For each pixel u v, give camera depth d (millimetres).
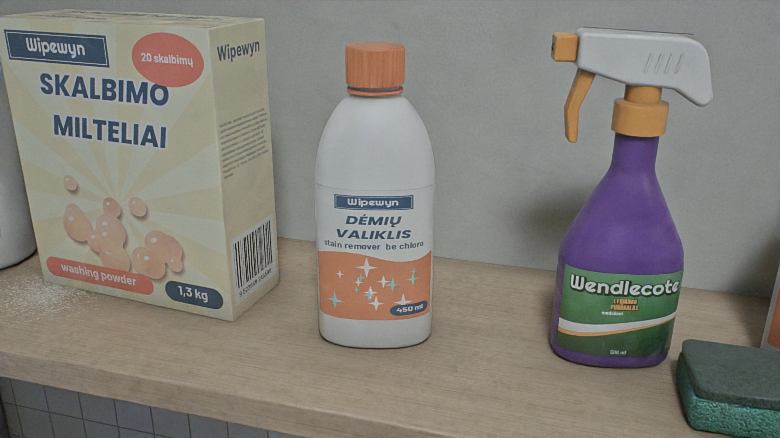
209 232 519
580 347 481
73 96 520
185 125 493
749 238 577
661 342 478
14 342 513
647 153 440
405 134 452
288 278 613
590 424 429
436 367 486
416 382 469
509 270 631
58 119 534
